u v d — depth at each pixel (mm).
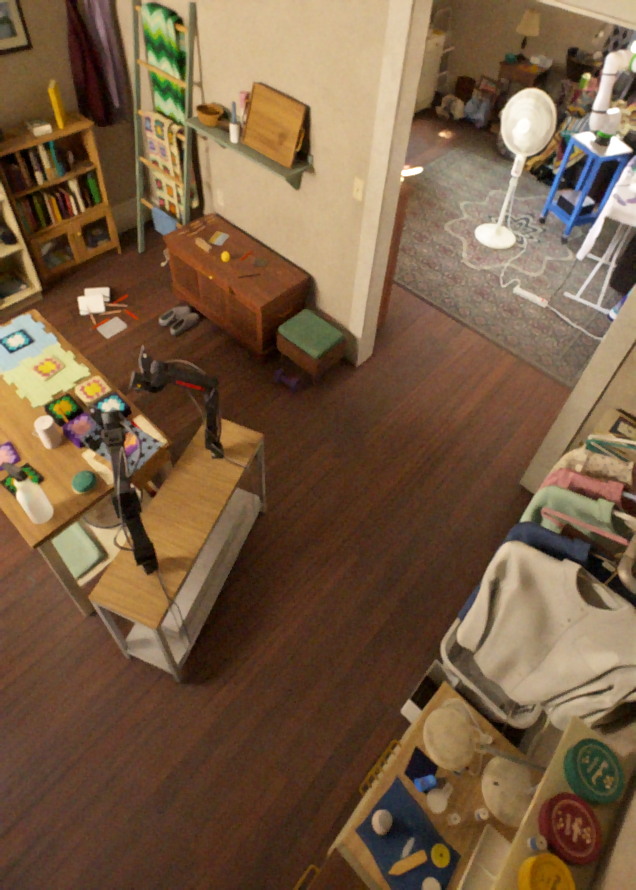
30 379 2564
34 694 2425
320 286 3767
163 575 2110
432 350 4096
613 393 2641
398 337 4159
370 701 2518
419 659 2656
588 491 1508
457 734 1406
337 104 2886
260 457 2690
